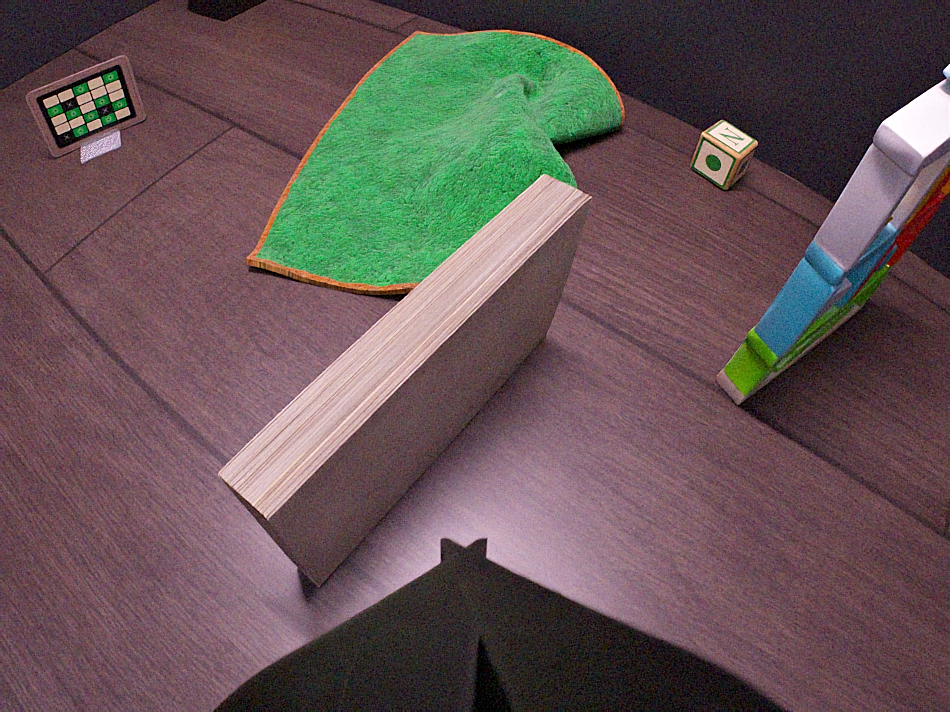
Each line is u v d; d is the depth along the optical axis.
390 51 0.496
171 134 0.428
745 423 0.313
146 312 0.331
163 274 0.348
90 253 0.355
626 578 0.264
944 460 0.304
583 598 0.258
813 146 0.409
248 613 0.244
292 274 0.346
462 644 0.056
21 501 0.259
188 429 0.292
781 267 0.382
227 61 0.491
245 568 0.256
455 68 0.471
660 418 0.313
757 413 0.317
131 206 0.381
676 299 0.359
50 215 0.375
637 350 0.336
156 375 0.308
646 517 0.282
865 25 0.319
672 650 0.050
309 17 0.542
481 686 0.059
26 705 0.206
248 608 0.245
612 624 0.058
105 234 0.365
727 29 0.388
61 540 0.251
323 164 0.404
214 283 0.346
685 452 0.302
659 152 0.441
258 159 0.411
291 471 0.175
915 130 0.173
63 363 0.307
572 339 0.338
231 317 0.333
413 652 0.053
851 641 0.244
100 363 0.310
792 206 0.421
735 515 0.283
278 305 0.339
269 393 0.307
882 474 0.298
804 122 0.401
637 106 0.476
